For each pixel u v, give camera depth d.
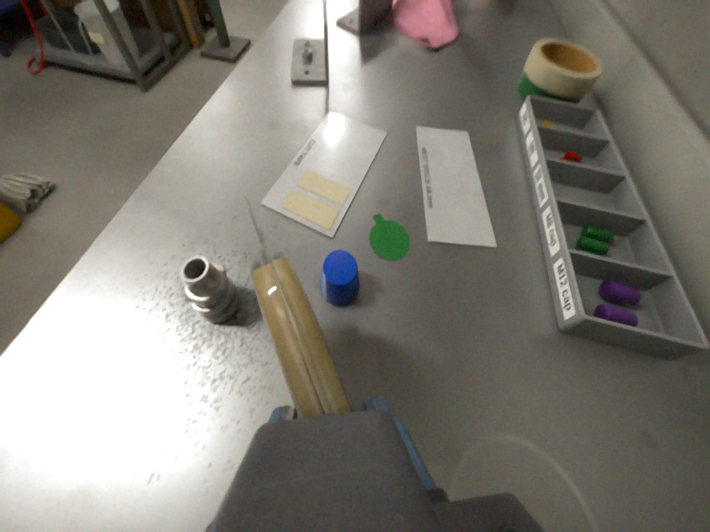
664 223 0.297
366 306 0.229
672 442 0.193
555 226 0.256
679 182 0.289
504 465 0.180
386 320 0.224
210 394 0.189
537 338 0.225
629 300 0.231
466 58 0.462
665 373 0.217
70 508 0.156
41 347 0.197
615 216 0.266
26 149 1.565
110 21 1.607
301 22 0.491
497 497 0.051
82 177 1.489
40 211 1.362
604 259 0.234
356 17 0.504
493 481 0.175
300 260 0.247
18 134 1.622
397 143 0.338
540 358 0.217
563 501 0.172
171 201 0.271
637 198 0.275
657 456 0.188
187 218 0.262
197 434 0.177
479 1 0.600
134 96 1.877
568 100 0.378
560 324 0.227
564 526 0.166
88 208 1.390
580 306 0.210
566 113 0.363
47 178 1.470
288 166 0.304
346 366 0.204
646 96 0.345
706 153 0.270
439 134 0.351
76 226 1.332
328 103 0.371
